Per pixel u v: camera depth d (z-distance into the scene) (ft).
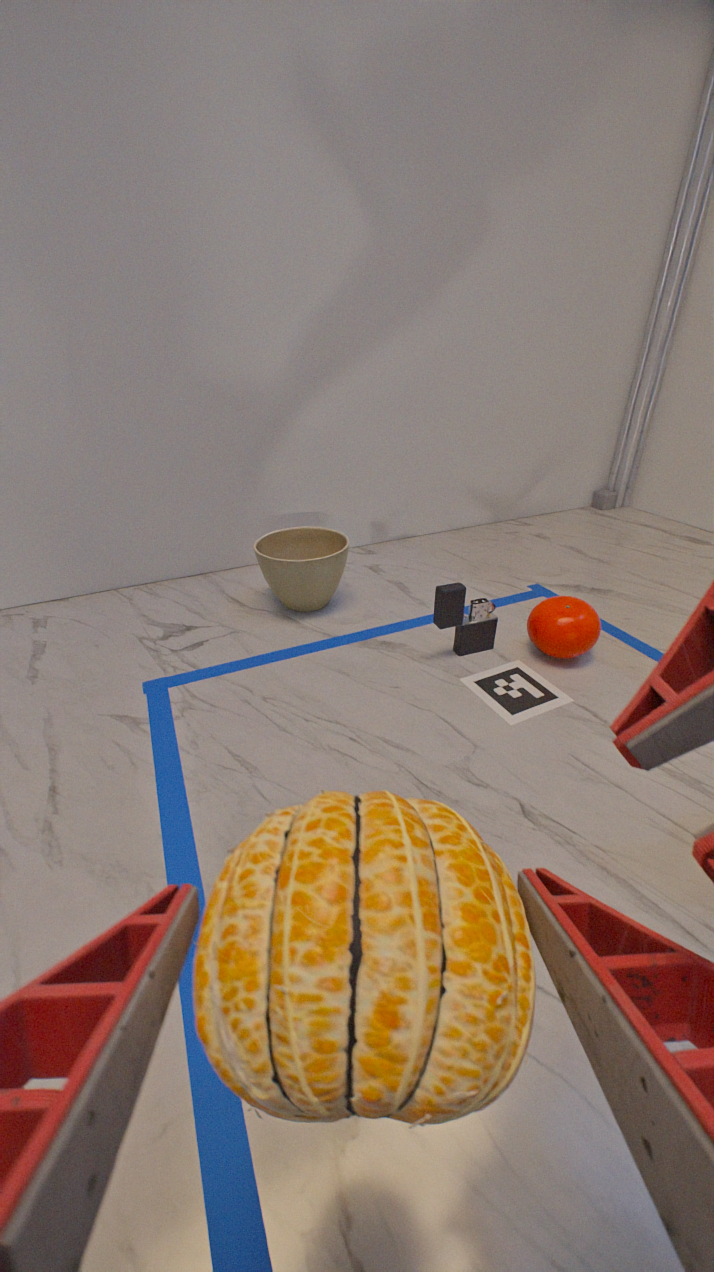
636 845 0.910
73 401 1.563
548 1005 0.691
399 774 1.068
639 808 0.982
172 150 1.382
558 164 1.833
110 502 1.746
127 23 1.233
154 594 1.854
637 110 1.857
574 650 1.359
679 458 2.441
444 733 1.178
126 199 1.391
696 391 2.297
